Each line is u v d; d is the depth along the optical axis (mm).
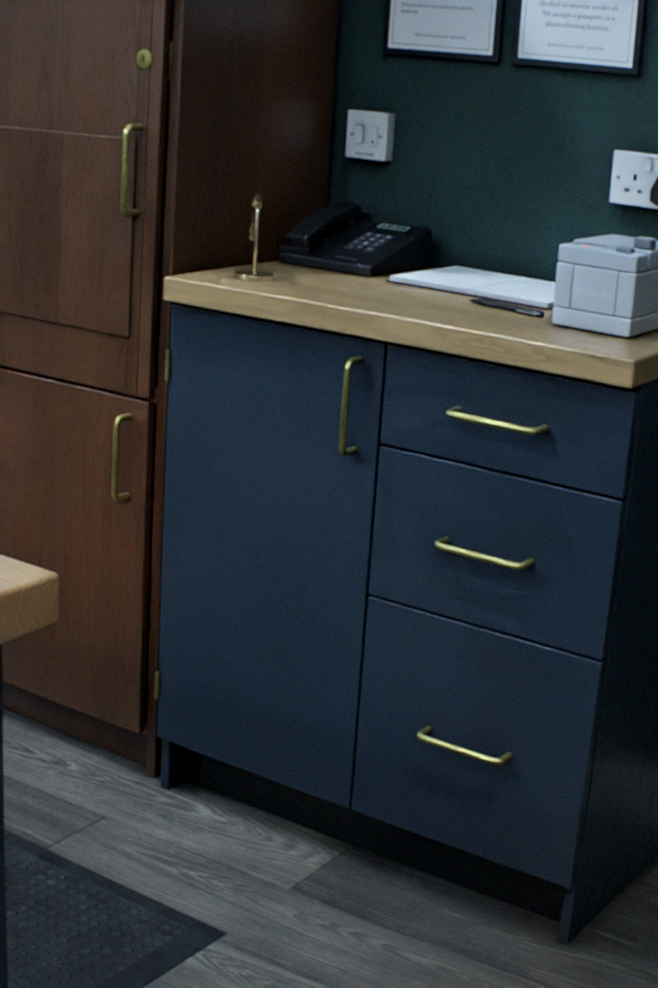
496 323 2271
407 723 2443
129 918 2363
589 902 2424
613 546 2176
